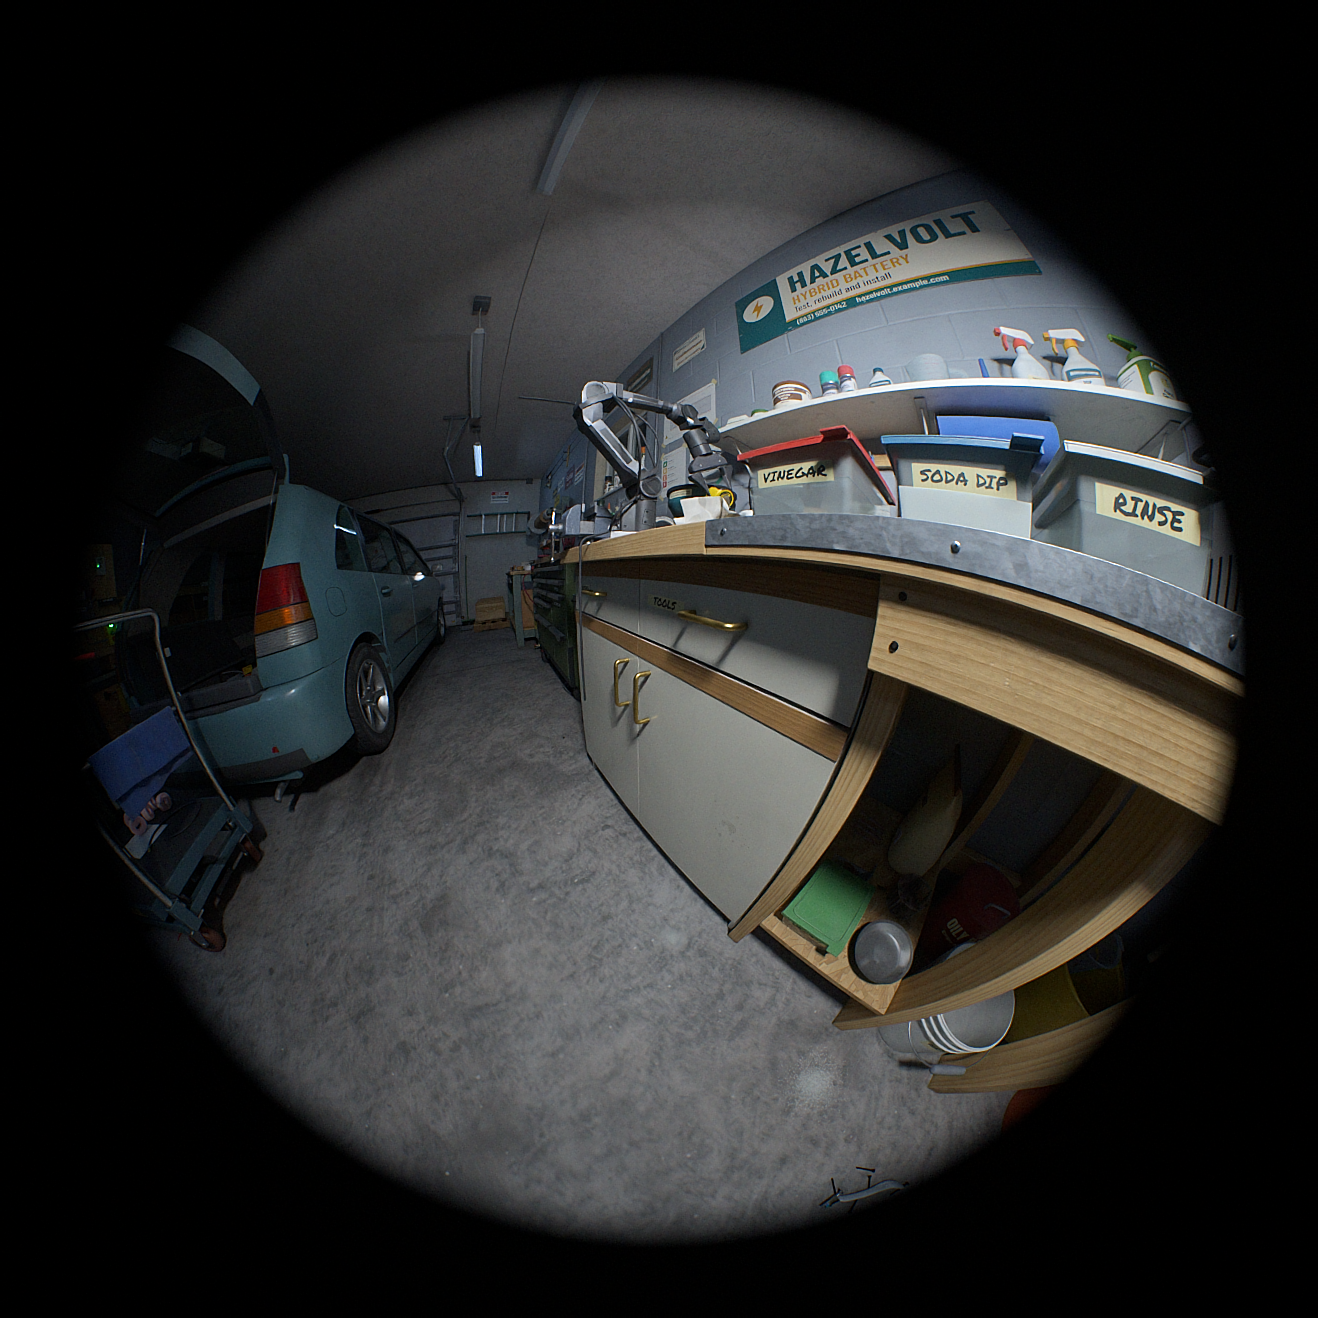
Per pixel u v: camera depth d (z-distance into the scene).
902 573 0.139
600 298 0.605
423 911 0.347
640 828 0.847
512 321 0.639
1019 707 0.070
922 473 0.122
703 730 0.445
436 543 3.450
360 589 0.801
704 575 0.387
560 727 1.446
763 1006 0.236
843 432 0.152
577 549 0.693
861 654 0.218
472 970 0.254
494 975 0.265
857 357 0.339
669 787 0.570
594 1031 0.190
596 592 0.742
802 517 0.199
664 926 0.490
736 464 0.916
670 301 0.655
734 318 0.572
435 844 0.586
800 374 0.527
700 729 0.452
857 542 0.163
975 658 0.102
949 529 0.097
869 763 0.214
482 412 1.634
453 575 3.825
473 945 0.322
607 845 0.763
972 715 0.379
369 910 0.249
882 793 0.619
